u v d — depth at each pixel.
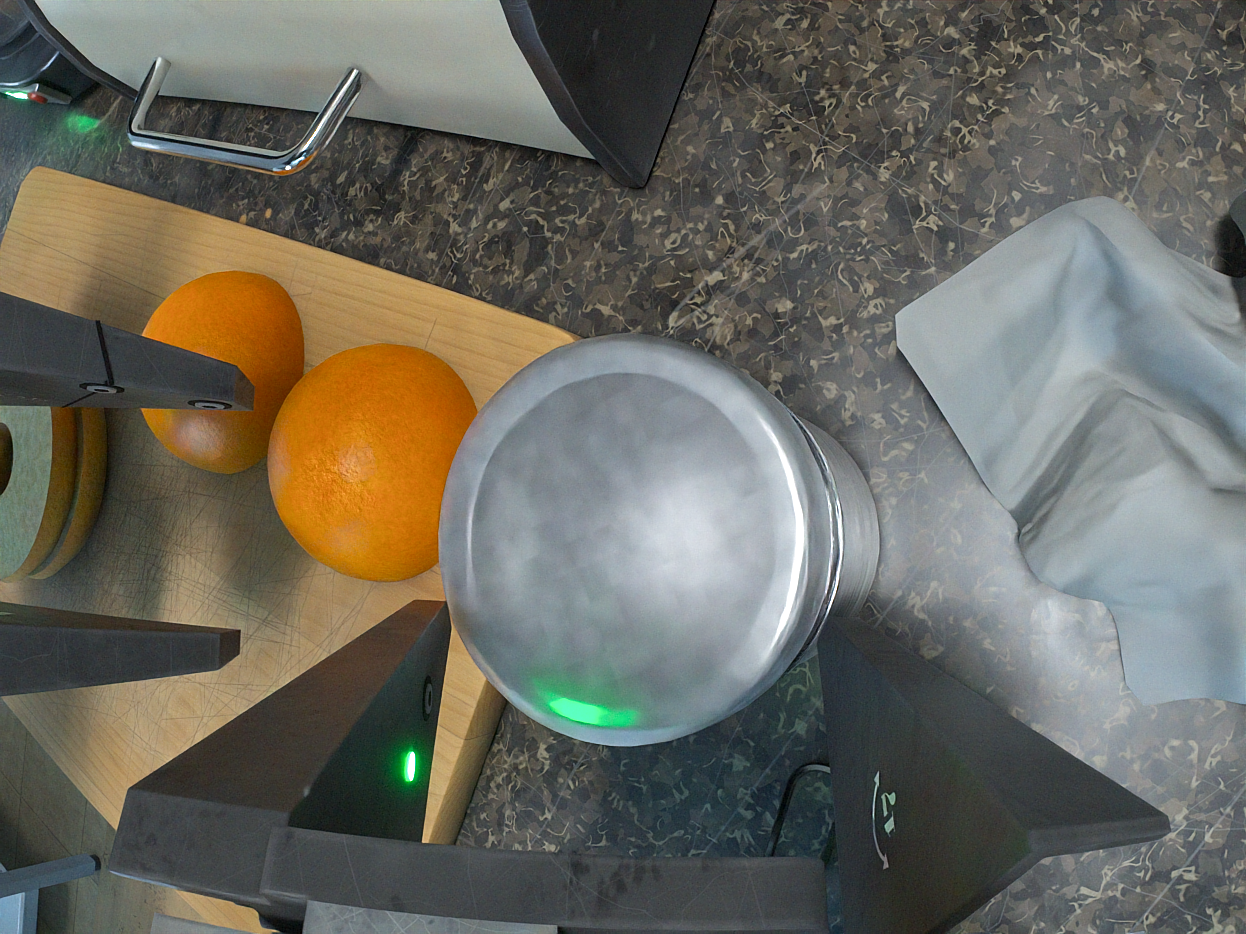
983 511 0.224
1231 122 0.198
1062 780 0.096
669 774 0.254
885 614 0.232
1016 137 0.225
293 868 0.075
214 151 0.278
